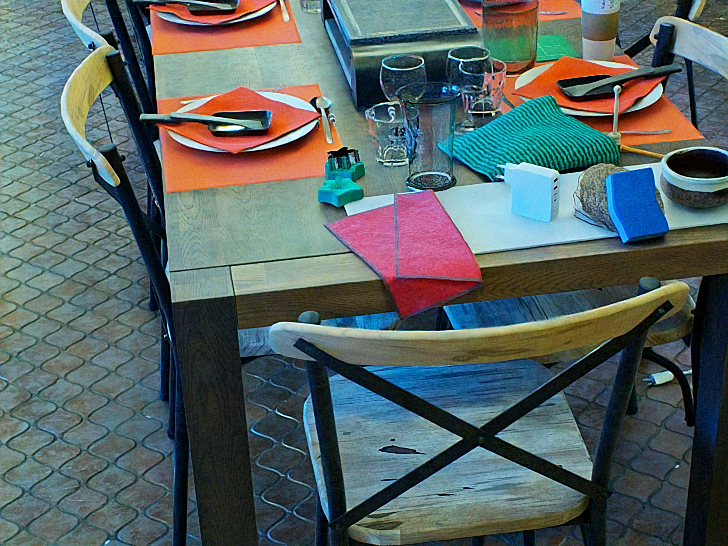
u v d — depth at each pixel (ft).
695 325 7.666
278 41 9.022
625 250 6.367
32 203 12.784
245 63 8.690
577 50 8.671
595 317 5.318
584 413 9.538
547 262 6.323
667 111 7.764
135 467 9.190
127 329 10.750
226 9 9.378
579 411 9.560
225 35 9.164
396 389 5.543
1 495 8.981
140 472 9.140
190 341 6.215
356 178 7.125
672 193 6.605
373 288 6.240
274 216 6.802
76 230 12.269
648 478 8.885
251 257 6.439
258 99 7.960
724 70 7.872
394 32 8.003
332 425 5.781
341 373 5.427
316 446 6.807
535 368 7.344
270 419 9.615
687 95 14.468
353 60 7.809
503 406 7.047
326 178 7.163
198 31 9.254
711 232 6.489
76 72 7.819
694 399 7.919
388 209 6.780
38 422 9.697
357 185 6.910
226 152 7.498
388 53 7.831
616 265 6.393
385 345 5.271
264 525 8.618
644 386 9.799
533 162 7.022
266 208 6.883
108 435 9.529
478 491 6.450
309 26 9.262
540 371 7.317
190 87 8.365
